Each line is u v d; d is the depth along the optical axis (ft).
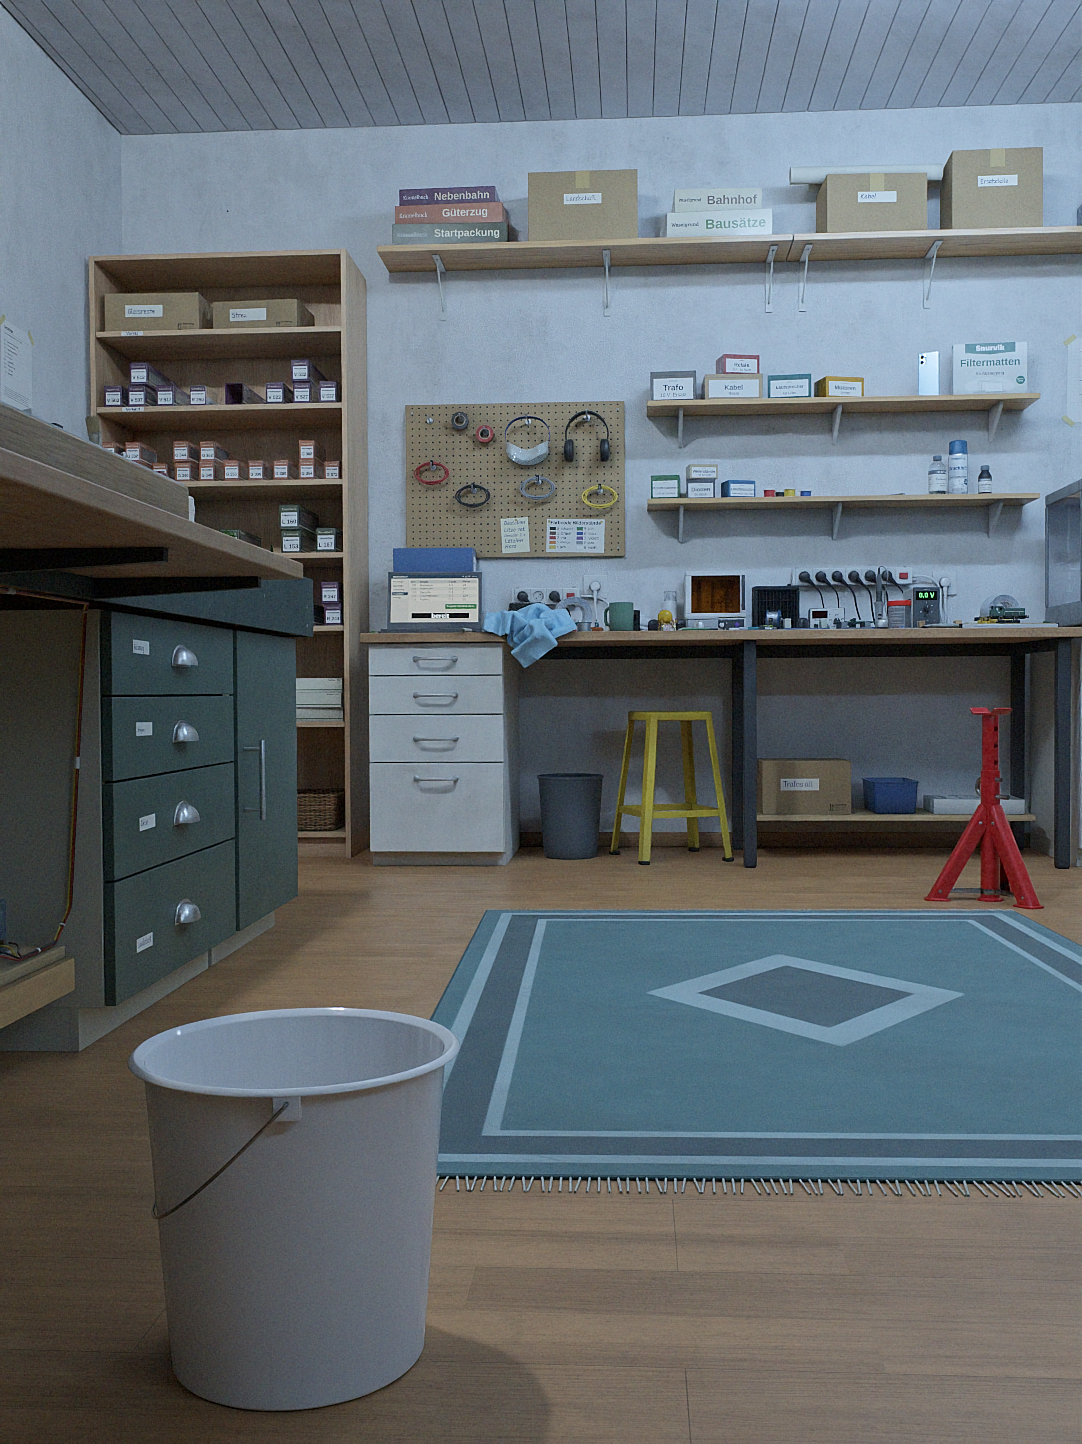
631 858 15.320
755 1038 7.279
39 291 14.398
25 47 14.090
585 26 14.043
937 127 16.047
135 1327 4.030
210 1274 3.548
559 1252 4.552
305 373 15.411
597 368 16.380
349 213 16.543
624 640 14.337
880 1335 3.953
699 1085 6.416
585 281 16.367
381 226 16.520
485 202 15.708
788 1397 3.609
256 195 16.616
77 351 15.376
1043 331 16.015
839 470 16.211
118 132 16.632
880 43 14.445
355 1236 3.558
